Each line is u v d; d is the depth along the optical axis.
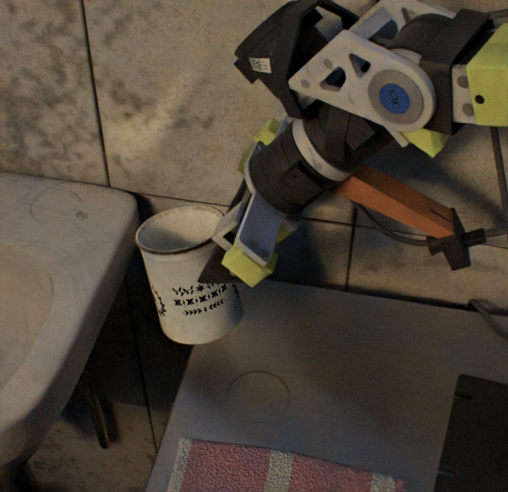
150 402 1.080
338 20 0.620
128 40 0.676
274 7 0.624
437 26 0.479
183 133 0.736
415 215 0.592
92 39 0.683
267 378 0.717
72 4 0.661
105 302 0.726
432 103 0.457
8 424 0.601
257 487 0.634
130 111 0.731
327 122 0.522
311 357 0.733
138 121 0.737
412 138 0.519
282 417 0.687
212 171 0.761
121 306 0.941
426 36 0.470
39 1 0.665
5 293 0.797
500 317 0.765
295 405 0.696
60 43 0.693
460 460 0.643
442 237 0.603
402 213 0.592
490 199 0.710
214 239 0.578
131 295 0.923
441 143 0.517
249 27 0.642
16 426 0.605
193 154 0.751
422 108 0.461
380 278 0.813
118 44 0.681
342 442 0.668
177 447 0.665
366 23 0.505
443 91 0.454
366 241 0.781
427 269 0.789
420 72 0.452
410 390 0.706
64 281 0.707
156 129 0.740
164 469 0.650
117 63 0.696
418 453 0.659
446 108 0.461
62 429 1.198
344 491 0.630
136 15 0.656
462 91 0.451
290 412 0.691
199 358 0.733
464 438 0.658
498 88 0.431
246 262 0.550
